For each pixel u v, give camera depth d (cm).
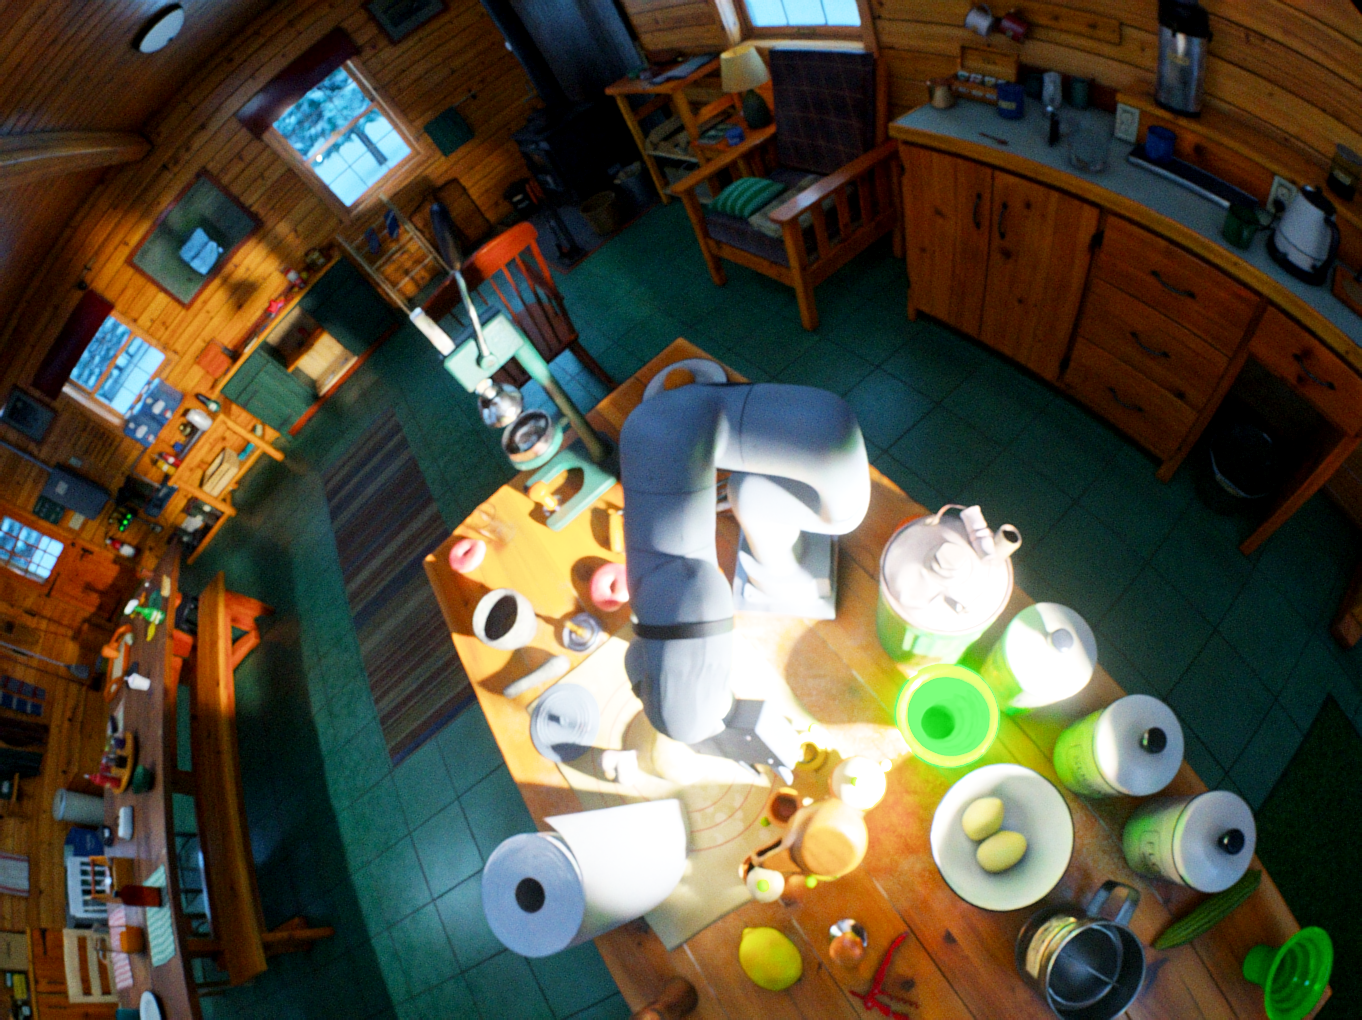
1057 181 87.6
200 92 236.6
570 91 335.4
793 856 58.4
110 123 170.9
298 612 313.2
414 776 216.0
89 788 364.1
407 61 294.3
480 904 177.3
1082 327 115.0
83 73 100.4
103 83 123.5
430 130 336.5
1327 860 51.1
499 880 56.2
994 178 105.5
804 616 78.8
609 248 317.7
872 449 178.0
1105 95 78.7
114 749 229.9
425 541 275.6
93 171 208.8
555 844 55.1
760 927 64.2
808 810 59.3
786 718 74.9
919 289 170.1
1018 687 50.8
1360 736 55.1
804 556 74.3
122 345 339.3
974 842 55.6
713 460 39.3
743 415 41.0
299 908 216.8
